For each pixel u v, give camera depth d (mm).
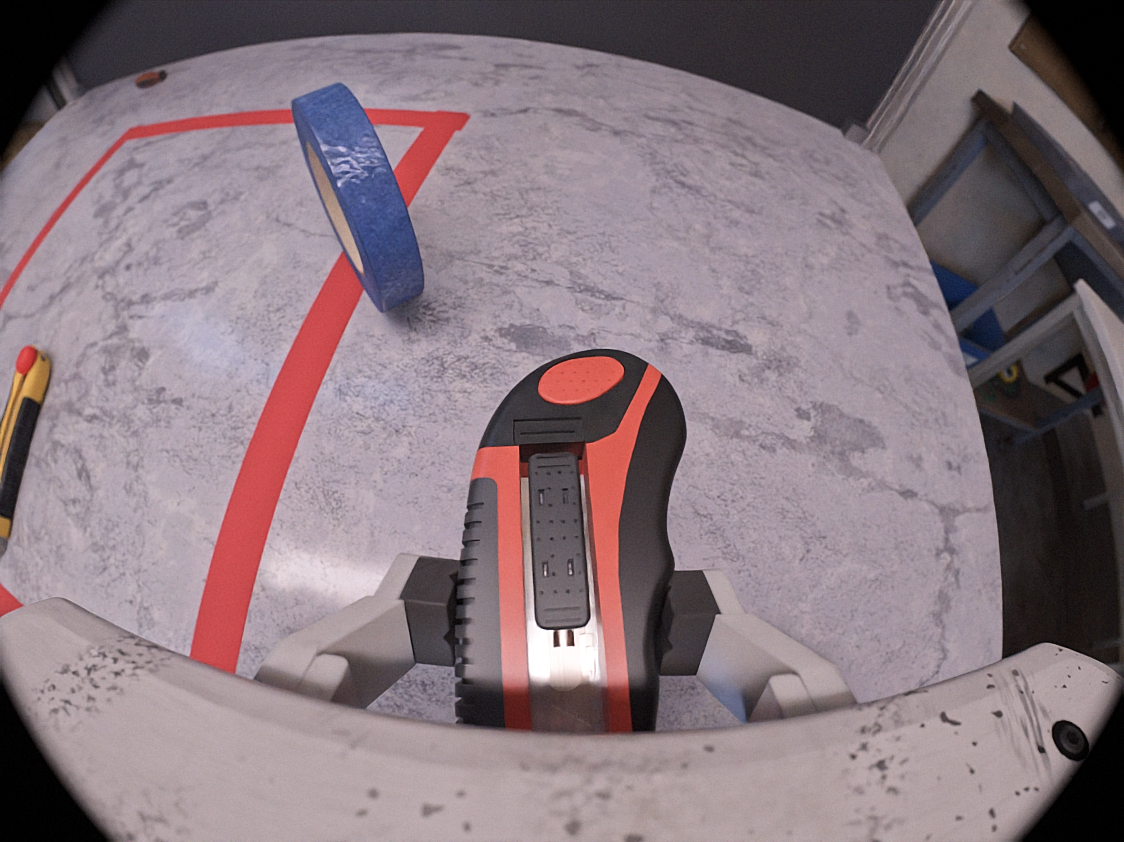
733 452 247
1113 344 395
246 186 294
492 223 297
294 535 198
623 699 71
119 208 276
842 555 229
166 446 204
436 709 176
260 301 250
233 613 177
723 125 406
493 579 80
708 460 243
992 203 834
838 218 366
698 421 252
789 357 282
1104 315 430
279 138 324
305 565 194
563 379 101
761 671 66
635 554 84
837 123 462
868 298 323
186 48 404
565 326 267
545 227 300
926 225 1000
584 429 96
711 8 371
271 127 332
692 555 221
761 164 382
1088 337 449
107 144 322
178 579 177
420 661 80
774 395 267
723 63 435
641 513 88
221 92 366
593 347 264
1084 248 452
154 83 385
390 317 256
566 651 84
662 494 90
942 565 233
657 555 84
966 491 260
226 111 346
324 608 187
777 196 361
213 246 265
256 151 315
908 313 326
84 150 319
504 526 85
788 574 221
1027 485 1175
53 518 168
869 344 300
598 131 364
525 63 417
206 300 246
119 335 226
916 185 901
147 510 187
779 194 363
